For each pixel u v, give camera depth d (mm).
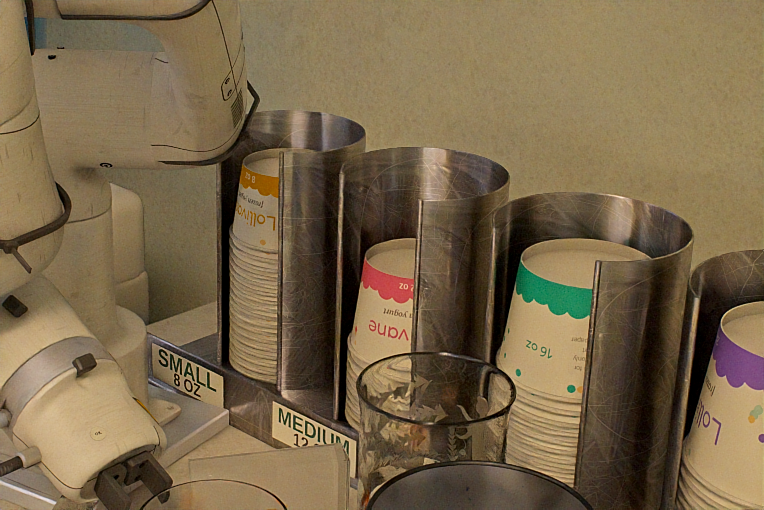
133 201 1370
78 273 997
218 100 894
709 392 889
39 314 866
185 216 1587
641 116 1154
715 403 880
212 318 1300
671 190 1152
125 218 1363
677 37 1114
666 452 1002
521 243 1029
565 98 1200
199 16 803
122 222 1362
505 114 1247
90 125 951
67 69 955
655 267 917
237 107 932
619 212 1028
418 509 675
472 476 677
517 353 975
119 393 864
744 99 1088
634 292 918
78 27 1634
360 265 1131
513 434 988
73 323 875
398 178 1123
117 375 874
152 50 1554
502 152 1260
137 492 1019
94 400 850
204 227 1569
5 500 1003
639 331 930
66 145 959
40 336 856
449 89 1283
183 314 1306
